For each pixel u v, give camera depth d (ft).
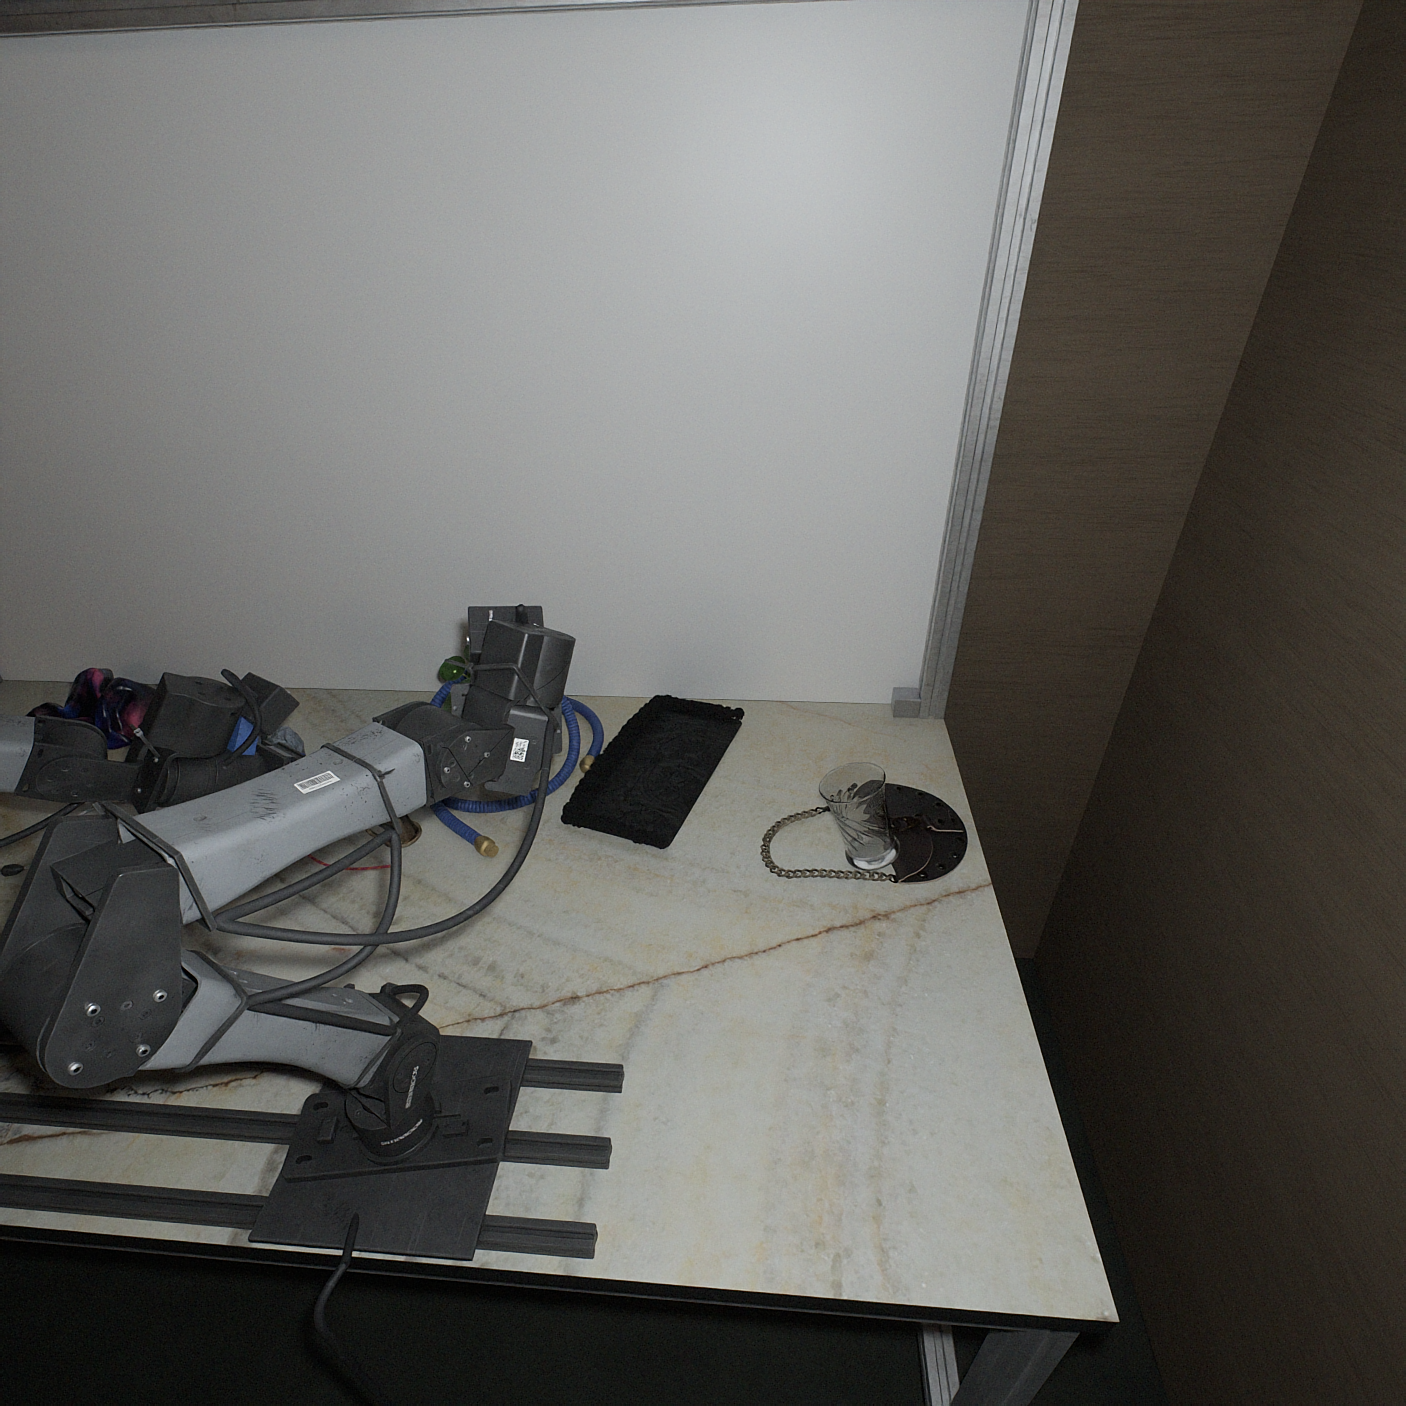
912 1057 2.564
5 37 2.809
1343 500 2.812
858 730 4.025
